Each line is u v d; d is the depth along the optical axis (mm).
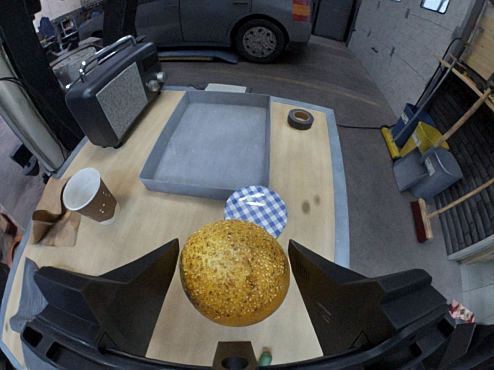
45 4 1956
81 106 234
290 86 1896
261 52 2109
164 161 329
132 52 307
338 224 279
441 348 69
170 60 2256
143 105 383
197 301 94
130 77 309
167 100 450
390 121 1720
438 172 898
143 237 251
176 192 286
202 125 388
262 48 2013
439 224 1021
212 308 89
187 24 1829
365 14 2383
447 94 998
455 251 799
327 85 2010
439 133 1101
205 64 2163
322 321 72
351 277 69
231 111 420
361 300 51
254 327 194
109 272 64
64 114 563
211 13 1692
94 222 254
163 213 276
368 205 1106
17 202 904
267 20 1724
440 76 981
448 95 988
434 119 1202
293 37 1811
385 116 1766
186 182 306
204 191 272
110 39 656
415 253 905
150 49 346
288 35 1992
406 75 1527
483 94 473
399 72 1658
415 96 1407
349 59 2847
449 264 829
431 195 1073
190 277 97
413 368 80
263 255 106
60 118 548
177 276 225
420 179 1002
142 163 329
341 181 327
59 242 219
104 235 245
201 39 2016
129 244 242
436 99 1152
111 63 274
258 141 367
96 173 225
